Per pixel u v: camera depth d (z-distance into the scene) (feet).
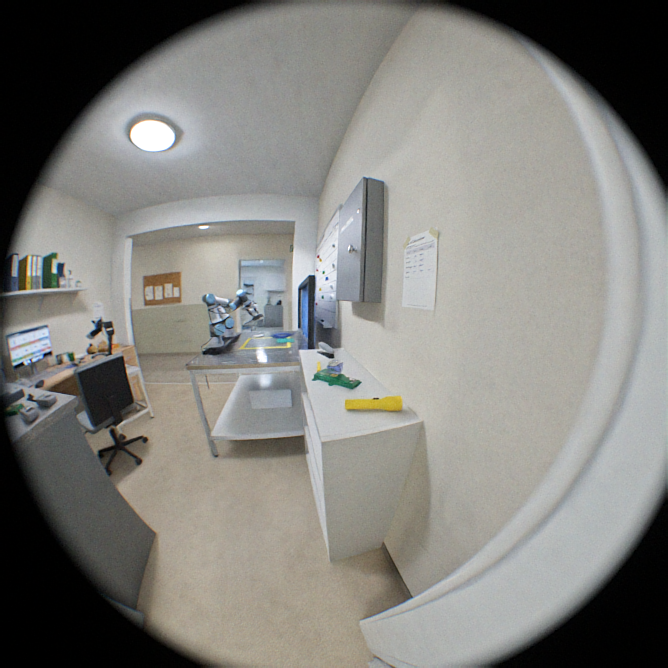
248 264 22.600
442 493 1.254
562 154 0.308
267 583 1.437
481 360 1.041
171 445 3.795
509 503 0.688
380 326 2.394
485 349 1.011
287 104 2.253
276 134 3.210
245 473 3.650
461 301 1.179
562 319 0.557
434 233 1.337
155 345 10.565
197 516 2.226
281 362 3.963
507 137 0.526
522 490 0.640
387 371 2.253
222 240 10.758
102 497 0.820
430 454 1.467
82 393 1.593
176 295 10.454
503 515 0.695
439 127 0.954
